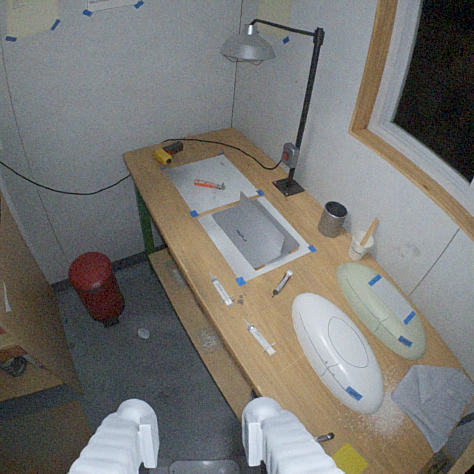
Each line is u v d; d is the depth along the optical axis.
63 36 0.862
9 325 0.786
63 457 1.048
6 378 1.144
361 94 0.828
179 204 1.124
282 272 0.940
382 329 0.766
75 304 1.722
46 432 1.125
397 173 0.815
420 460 0.496
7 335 0.823
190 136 1.476
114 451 0.123
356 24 0.706
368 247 0.922
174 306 1.567
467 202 0.685
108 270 1.487
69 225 1.497
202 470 0.960
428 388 0.627
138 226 1.770
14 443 1.013
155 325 1.690
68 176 1.312
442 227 0.715
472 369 0.657
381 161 0.857
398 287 0.915
